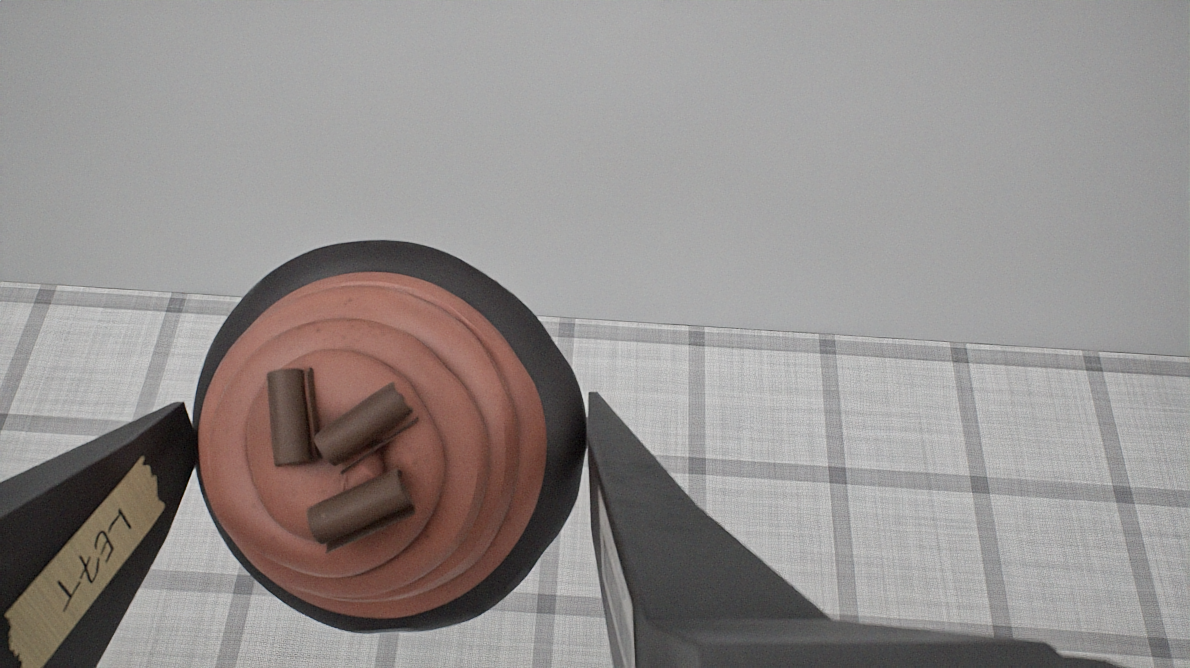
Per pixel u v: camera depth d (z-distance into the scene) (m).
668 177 0.287
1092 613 0.347
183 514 0.357
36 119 0.279
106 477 0.107
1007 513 0.365
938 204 0.292
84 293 0.402
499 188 0.300
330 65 0.245
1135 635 0.344
